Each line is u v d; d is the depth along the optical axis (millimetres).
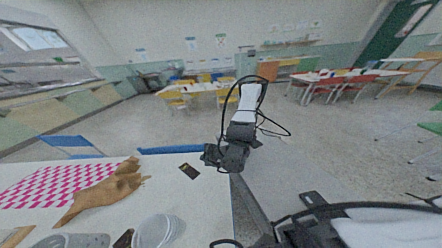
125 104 3266
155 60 3648
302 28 3121
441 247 91
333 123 1607
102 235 313
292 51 3539
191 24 3011
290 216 152
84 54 2640
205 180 451
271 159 545
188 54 3539
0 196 466
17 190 484
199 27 3060
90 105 2635
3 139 1567
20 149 1698
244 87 354
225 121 1918
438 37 2145
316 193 394
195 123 1946
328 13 2908
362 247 110
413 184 851
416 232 101
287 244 139
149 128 1931
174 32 3128
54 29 2239
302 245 127
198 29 3091
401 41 2665
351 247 114
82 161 605
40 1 2060
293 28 3118
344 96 2417
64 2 2394
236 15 2899
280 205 379
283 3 2758
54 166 590
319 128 1535
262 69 3534
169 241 237
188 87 2220
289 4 2773
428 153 893
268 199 397
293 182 441
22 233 338
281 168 498
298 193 406
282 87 3417
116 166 553
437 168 938
